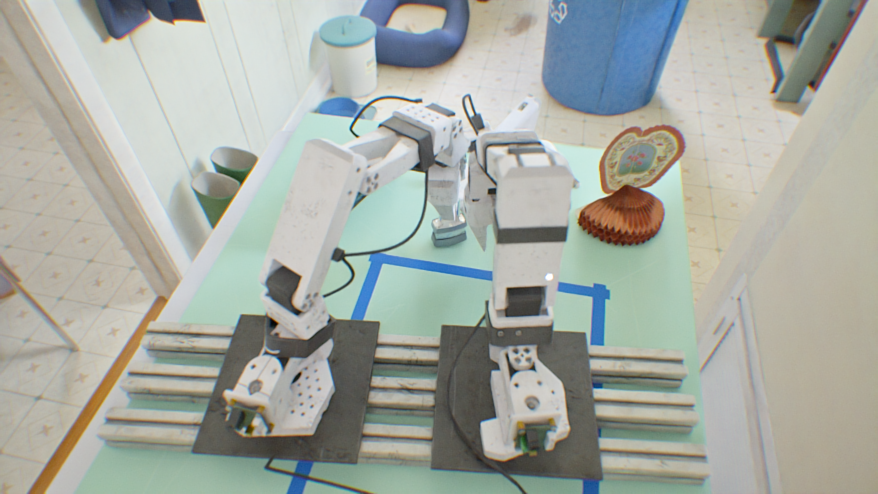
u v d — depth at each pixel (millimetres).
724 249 1847
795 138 826
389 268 731
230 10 1684
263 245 758
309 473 561
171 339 628
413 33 2474
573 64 2196
